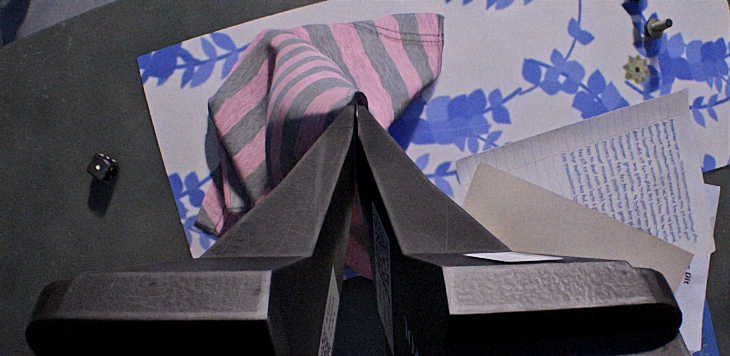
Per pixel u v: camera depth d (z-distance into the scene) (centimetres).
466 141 38.8
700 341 42.8
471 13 37.6
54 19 55.5
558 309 5.2
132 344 5.0
